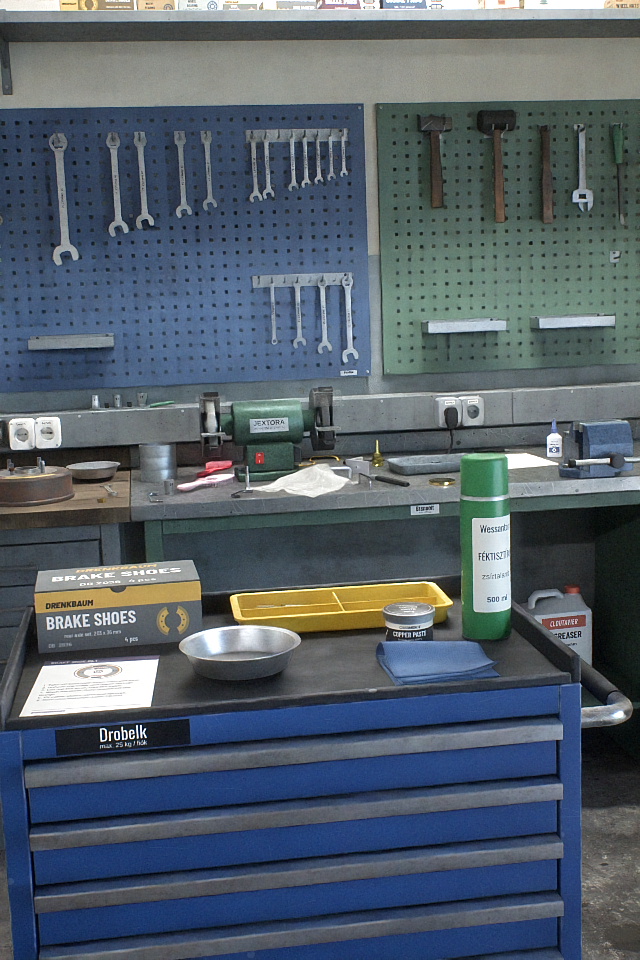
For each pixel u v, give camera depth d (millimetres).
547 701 1468
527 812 1487
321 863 1445
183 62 3567
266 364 3714
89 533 3073
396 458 3478
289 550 3833
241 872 1430
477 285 3773
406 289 3743
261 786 1432
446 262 3748
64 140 3474
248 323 3687
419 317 3762
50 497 3109
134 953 1416
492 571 1614
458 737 1435
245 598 1815
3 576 3058
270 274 3675
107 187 3568
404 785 1458
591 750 3740
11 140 3509
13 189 3530
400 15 3364
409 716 1445
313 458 3716
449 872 1484
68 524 3020
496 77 3707
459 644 1562
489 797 1453
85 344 3536
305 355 3727
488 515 1602
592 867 3007
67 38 3448
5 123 3500
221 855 1437
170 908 1438
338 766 1442
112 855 1417
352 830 1457
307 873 1433
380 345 3778
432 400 3705
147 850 1423
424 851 1466
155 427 3594
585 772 3578
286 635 1560
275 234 3659
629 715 1551
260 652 1578
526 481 3192
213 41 3570
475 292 3776
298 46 3608
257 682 1495
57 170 3484
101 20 3251
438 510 3197
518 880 1499
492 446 3860
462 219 3736
